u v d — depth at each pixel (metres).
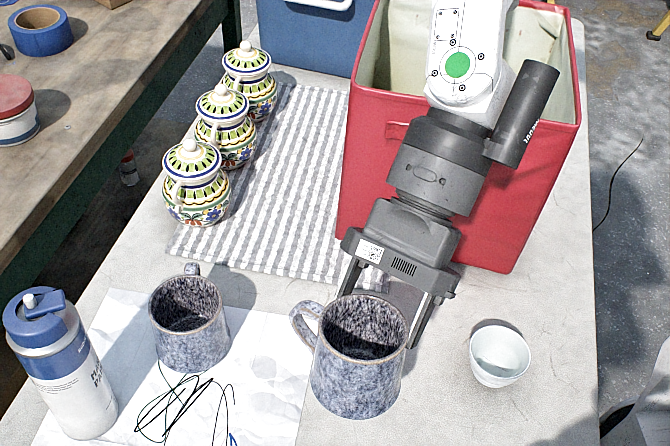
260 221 0.972
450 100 0.561
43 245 1.007
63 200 1.036
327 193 1.020
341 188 0.866
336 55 1.207
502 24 0.554
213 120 0.958
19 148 0.975
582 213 1.022
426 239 0.595
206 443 0.737
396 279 0.914
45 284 1.512
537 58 0.959
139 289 0.881
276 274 0.908
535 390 0.804
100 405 0.702
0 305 0.932
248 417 0.761
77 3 1.272
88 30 1.207
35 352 0.592
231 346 0.826
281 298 0.882
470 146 0.572
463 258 0.919
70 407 0.671
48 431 0.738
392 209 0.607
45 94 1.069
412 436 0.756
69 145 0.985
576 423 0.777
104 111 1.046
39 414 0.752
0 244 0.847
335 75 1.244
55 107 1.047
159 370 0.798
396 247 0.606
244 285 0.894
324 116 1.154
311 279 0.903
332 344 0.675
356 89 0.738
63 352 0.606
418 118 0.598
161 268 0.907
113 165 1.174
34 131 0.991
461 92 0.553
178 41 1.242
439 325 0.864
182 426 0.750
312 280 0.904
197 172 0.873
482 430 0.765
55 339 0.595
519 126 0.568
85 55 1.151
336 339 0.674
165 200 0.916
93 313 0.851
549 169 0.767
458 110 0.577
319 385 0.630
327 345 0.587
